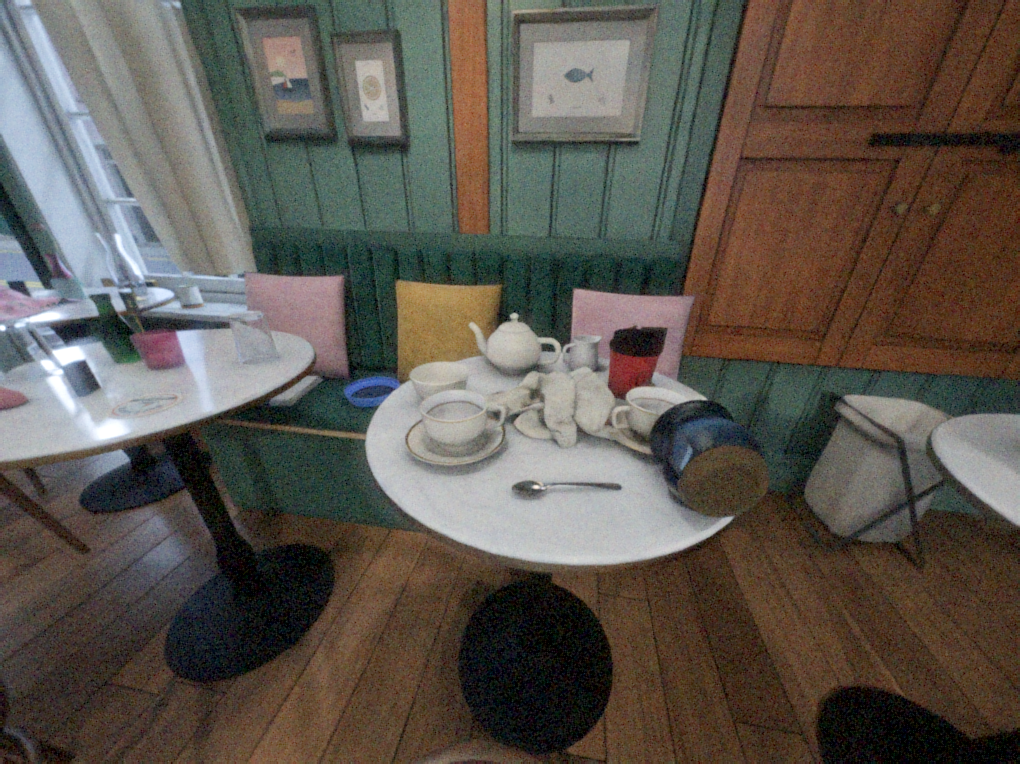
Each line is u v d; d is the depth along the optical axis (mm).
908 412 1237
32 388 617
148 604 1022
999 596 1120
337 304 1266
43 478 1480
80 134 1521
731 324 1251
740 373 1354
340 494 1252
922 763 721
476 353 1196
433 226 1282
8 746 629
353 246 1276
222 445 1230
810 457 1463
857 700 845
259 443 1199
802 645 971
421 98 1117
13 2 1321
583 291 1152
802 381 1333
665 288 1166
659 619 1025
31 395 594
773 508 1443
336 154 1225
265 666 891
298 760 739
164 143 1156
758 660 935
